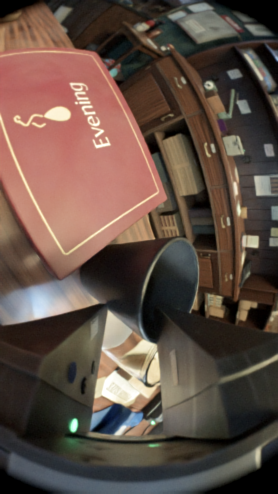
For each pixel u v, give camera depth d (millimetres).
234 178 898
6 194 60
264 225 1095
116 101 94
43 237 72
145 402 264
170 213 1503
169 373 52
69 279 145
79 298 153
